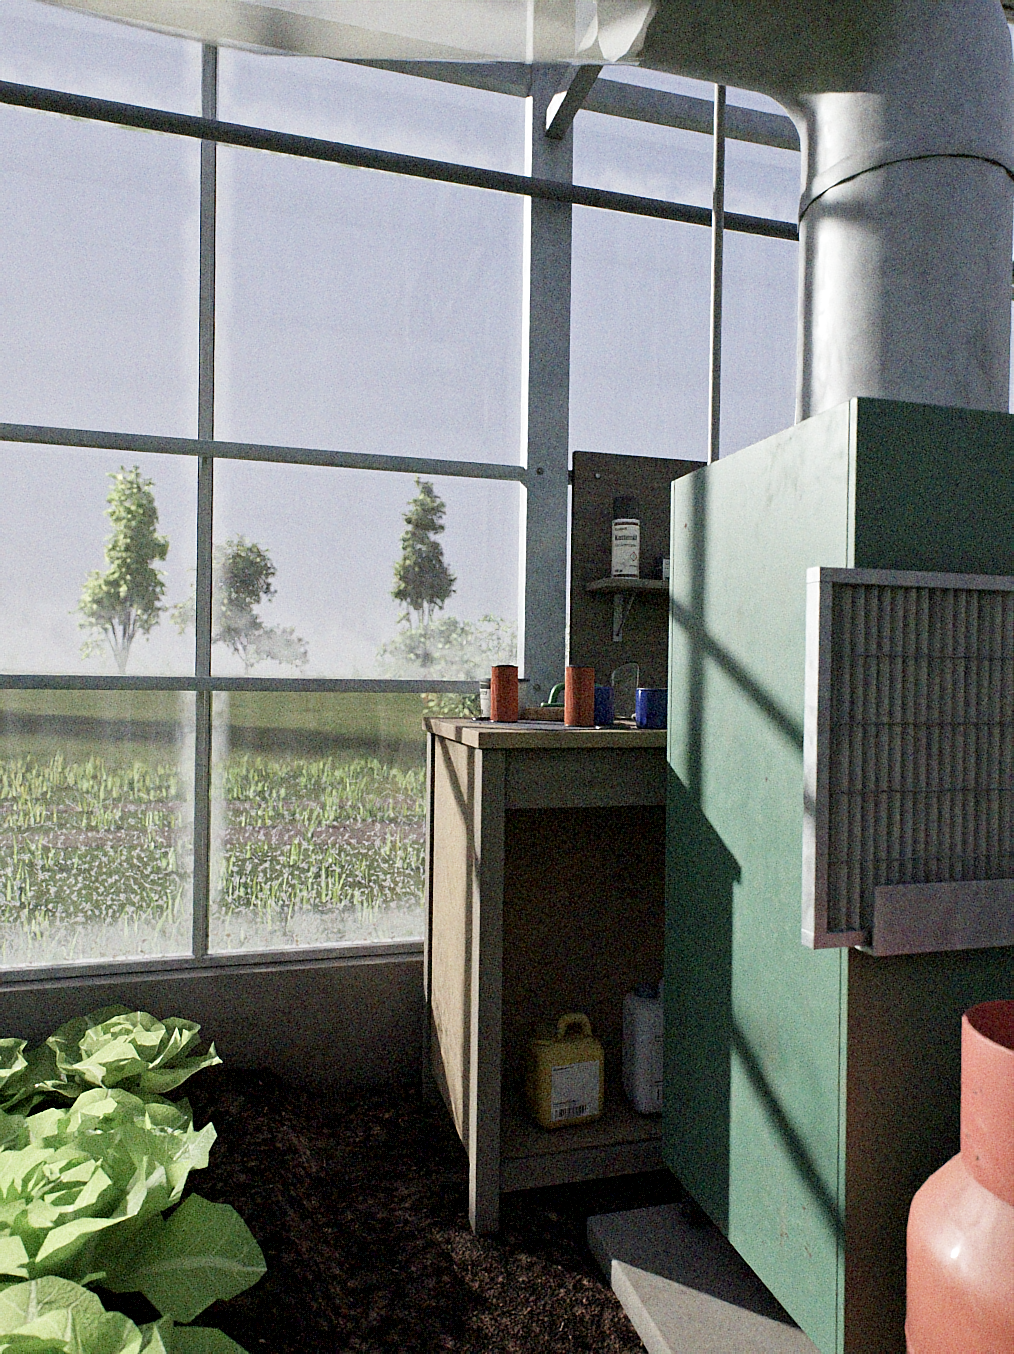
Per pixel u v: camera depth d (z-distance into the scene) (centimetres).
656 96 227.1
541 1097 171.4
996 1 126.7
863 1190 108.3
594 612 222.4
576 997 192.9
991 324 125.3
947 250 123.3
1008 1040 99.4
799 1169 116.6
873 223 126.5
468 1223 159.0
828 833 103.8
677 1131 149.9
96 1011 191.5
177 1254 128.5
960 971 111.9
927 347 123.6
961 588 107.6
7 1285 114.1
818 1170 112.7
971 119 123.6
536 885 190.3
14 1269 114.5
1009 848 111.4
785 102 139.7
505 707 182.5
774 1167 122.1
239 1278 126.2
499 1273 146.1
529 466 217.3
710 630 141.0
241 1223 133.4
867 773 105.3
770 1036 123.4
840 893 104.3
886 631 105.4
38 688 190.9
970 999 112.3
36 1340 97.1
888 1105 109.2
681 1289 136.2
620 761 164.2
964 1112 92.5
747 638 130.4
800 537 118.0
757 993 126.7
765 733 125.4
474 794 164.8
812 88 133.4
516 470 219.1
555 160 218.5
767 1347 124.9
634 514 211.8
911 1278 93.2
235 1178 157.0
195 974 199.9
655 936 197.9
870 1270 108.6
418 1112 199.2
